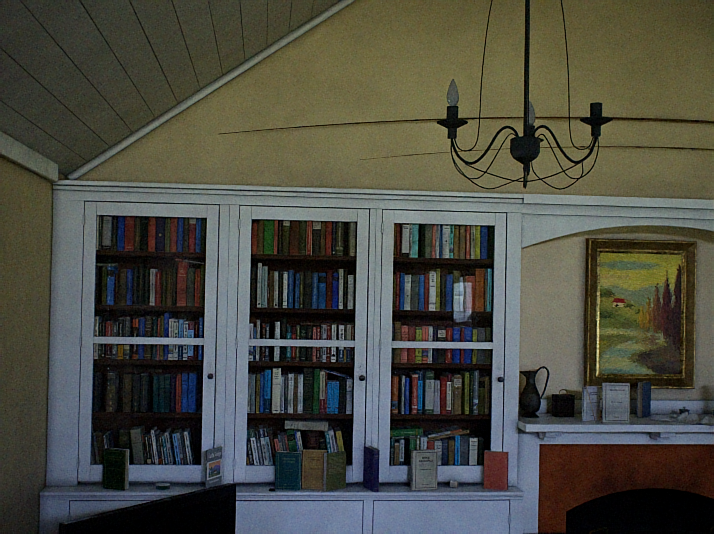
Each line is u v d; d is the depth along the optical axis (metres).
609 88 5.120
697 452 4.861
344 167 4.970
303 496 4.491
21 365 4.005
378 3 5.004
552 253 5.051
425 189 5.010
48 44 3.003
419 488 4.586
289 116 4.946
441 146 5.023
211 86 4.872
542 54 5.087
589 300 5.021
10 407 3.841
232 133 4.915
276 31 4.718
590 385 5.015
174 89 4.532
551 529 4.777
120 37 3.367
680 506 5.326
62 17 2.872
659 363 5.082
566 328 5.051
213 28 3.993
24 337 4.046
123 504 4.416
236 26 4.176
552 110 5.086
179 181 4.884
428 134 5.017
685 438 4.841
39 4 2.681
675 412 5.085
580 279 5.063
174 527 3.810
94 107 3.978
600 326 5.054
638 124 5.132
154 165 4.873
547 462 4.782
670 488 4.843
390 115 4.999
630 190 5.121
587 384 5.011
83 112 3.946
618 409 4.706
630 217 4.820
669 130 5.149
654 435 4.769
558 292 5.050
